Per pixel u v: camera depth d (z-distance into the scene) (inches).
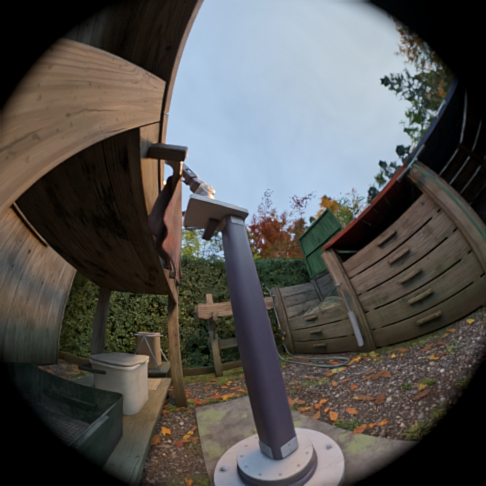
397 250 20.18
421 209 13.98
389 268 21.76
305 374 24.71
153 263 19.51
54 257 21.65
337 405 8.49
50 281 18.38
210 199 18.95
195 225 21.65
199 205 18.54
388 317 18.90
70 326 25.27
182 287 64.42
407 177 16.57
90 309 36.43
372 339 20.27
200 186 22.28
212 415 12.78
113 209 10.03
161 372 21.88
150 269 20.97
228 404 16.94
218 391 23.91
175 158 6.65
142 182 6.28
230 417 12.16
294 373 27.64
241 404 16.61
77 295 36.33
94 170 6.47
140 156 5.09
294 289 73.29
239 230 19.56
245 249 17.65
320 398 12.34
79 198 7.48
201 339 51.30
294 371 28.89
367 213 27.96
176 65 3.40
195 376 35.64
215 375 36.63
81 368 4.89
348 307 28.59
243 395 20.71
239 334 11.86
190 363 41.02
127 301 49.60
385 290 21.73
